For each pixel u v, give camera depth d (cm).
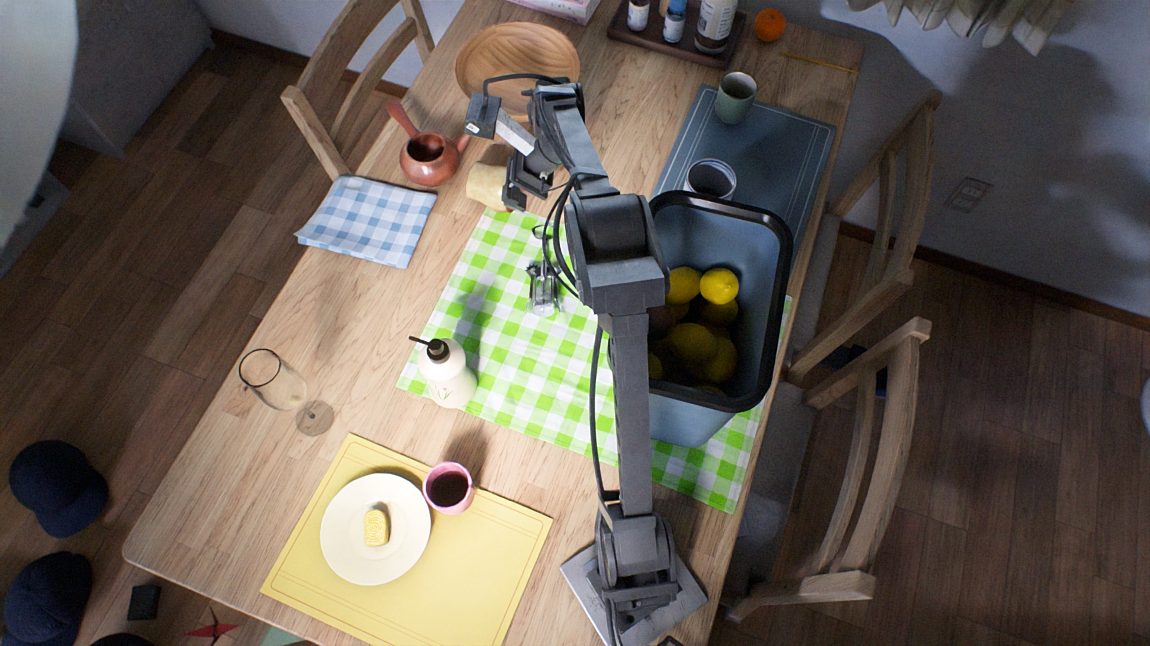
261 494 103.4
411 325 115.8
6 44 21.9
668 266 106.5
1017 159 166.2
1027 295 204.8
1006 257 196.3
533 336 115.4
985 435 186.2
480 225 124.3
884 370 187.0
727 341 100.7
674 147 132.5
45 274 198.7
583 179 79.0
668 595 88.3
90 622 160.6
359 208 124.5
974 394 191.1
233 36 232.0
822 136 134.7
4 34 22.0
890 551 172.7
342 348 113.7
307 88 126.0
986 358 195.8
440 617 96.6
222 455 105.7
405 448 107.0
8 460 175.9
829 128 135.6
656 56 142.8
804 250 124.1
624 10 147.3
